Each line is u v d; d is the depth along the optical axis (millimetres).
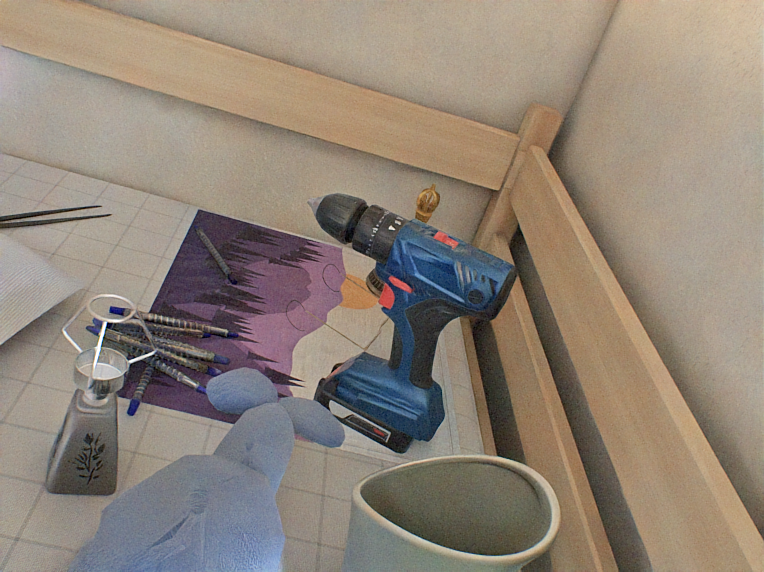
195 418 791
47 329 840
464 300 755
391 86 1182
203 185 1258
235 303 992
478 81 1178
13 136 1220
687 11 894
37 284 805
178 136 1219
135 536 508
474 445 892
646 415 645
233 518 540
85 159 1237
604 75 1094
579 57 1161
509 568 507
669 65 902
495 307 745
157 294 957
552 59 1163
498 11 1130
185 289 985
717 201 728
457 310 775
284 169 1245
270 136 1219
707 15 844
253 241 1148
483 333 1324
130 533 512
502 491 612
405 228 766
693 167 788
